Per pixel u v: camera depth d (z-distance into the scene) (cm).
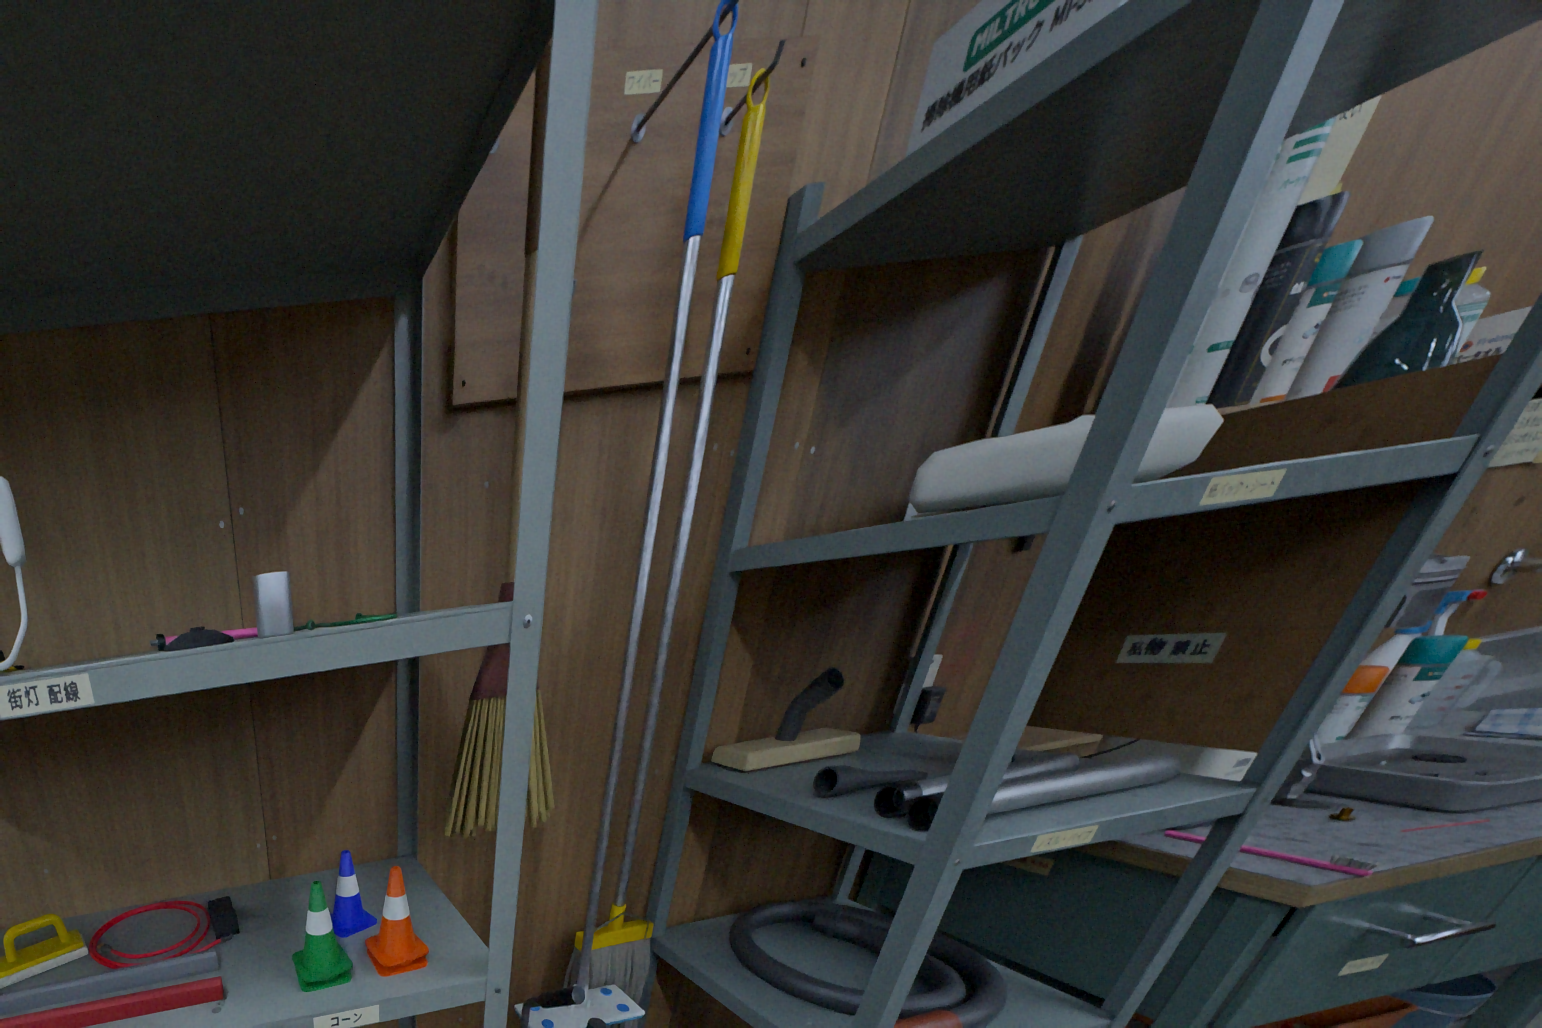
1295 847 81.9
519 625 54.8
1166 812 71.6
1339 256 83.1
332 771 101.9
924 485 70.6
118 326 74.0
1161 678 80.6
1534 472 114.3
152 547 84.3
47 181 54.2
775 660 106.1
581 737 106.4
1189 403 87.6
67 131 49.4
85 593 85.3
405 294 76.7
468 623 54.2
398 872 72.3
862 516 97.9
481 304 77.1
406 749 101.8
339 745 100.2
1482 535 118.4
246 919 94.6
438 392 81.9
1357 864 74.3
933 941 104.5
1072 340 91.8
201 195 58.7
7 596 84.0
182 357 76.2
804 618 103.7
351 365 79.2
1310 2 41.2
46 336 73.4
